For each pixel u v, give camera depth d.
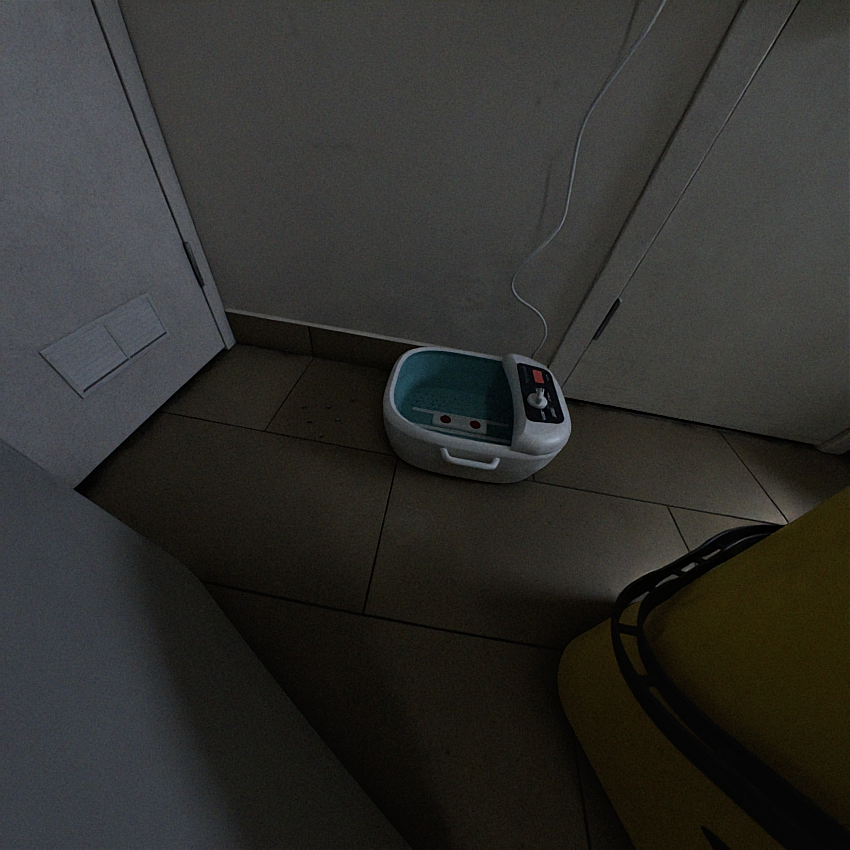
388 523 0.515
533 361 0.639
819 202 0.449
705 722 0.173
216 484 0.523
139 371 0.551
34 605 0.115
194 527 0.468
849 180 0.425
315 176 0.521
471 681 0.379
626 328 0.648
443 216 0.541
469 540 0.511
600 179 0.471
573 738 0.352
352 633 0.400
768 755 0.160
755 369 0.672
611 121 0.422
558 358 0.710
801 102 0.379
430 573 0.466
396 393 0.638
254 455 0.575
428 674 0.379
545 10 0.357
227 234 0.614
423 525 0.520
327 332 0.749
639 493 0.626
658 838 0.250
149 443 0.563
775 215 0.471
